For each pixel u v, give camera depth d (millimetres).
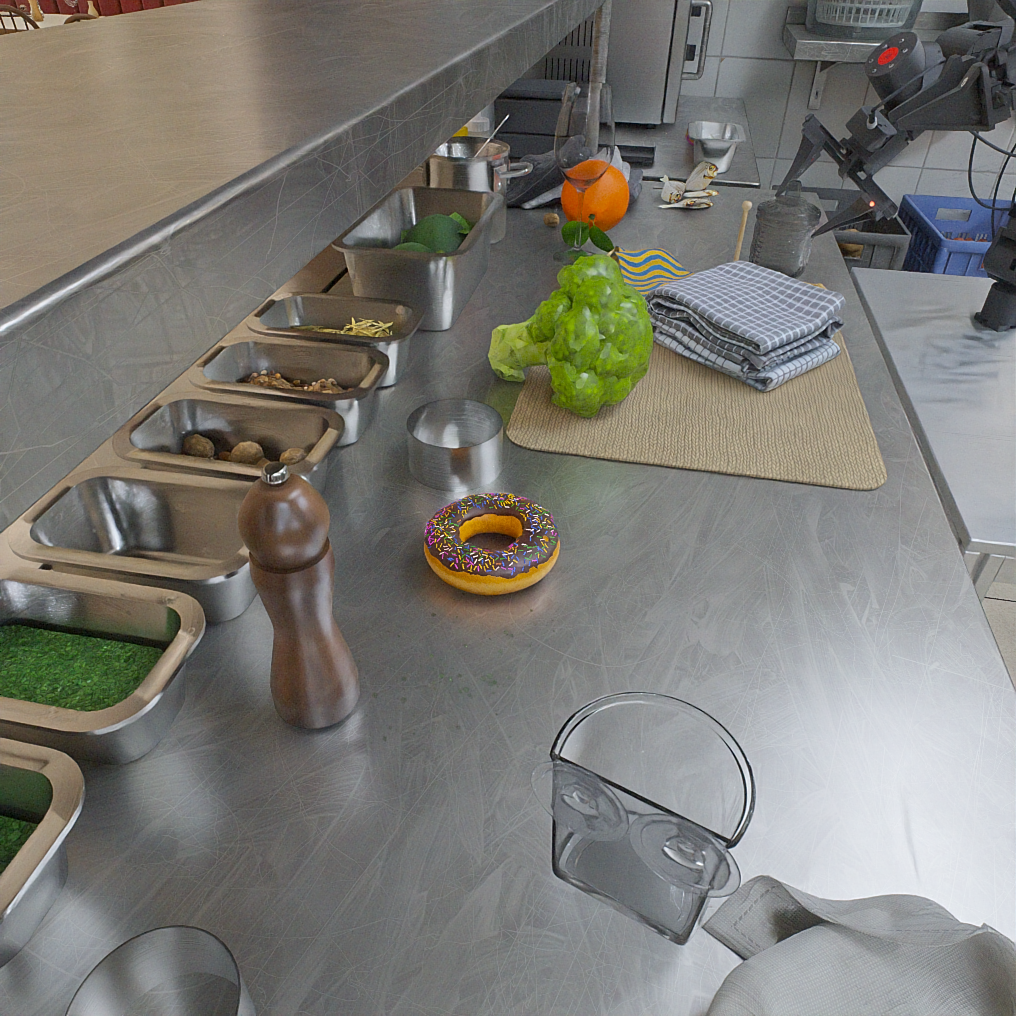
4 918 337
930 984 356
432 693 516
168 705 475
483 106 528
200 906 404
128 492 598
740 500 692
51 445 178
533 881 417
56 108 323
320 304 872
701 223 1307
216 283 236
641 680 528
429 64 429
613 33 1749
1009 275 1174
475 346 926
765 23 2111
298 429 680
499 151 1193
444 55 457
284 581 421
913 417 1032
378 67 419
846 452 750
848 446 758
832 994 349
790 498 695
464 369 879
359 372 773
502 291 1061
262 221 258
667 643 555
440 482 690
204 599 537
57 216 213
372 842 433
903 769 476
